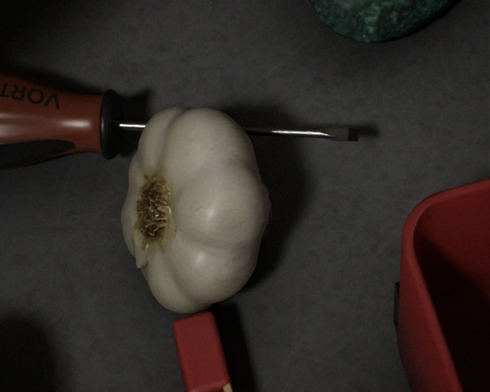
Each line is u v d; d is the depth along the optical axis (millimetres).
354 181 436
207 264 388
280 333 410
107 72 464
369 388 399
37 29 476
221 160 388
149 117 454
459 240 386
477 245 390
